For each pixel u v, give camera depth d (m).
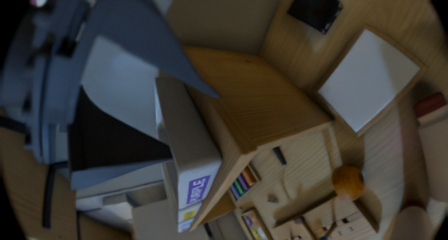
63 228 0.206
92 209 0.470
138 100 0.276
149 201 0.671
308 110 0.192
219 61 0.222
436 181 0.067
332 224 0.195
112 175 0.076
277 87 0.215
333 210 0.197
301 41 0.232
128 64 0.216
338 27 0.172
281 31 0.263
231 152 0.107
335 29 0.177
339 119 0.188
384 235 0.133
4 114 0.106
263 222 0.397
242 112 0.138
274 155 0.334
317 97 0.228
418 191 0.102
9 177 0.101
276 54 0.286
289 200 0.305
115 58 0.197
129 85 0.244
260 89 0.189
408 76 0.100
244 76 0.206
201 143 0.121
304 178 0.268
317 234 0.222
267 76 0.238
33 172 0.167
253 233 0.436
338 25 0.171
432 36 0.073
